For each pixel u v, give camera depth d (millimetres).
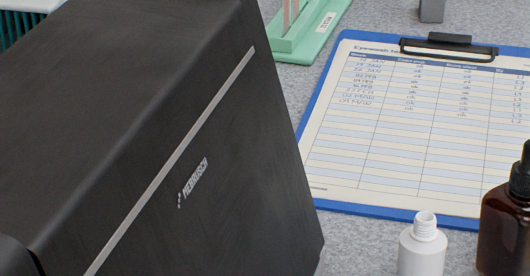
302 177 627
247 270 529
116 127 431
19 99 453
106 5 547
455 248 682
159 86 464
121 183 415
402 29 997
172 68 480
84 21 529
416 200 727
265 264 552
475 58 920
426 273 606
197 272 474
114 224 407
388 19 1018
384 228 703
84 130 428
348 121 827
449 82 887
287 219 589
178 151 464
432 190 738
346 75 900
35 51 497
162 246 444
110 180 407
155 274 436
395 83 886
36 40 508
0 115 440
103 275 396
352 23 1010
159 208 444
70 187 390
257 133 557
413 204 722
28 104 449
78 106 447
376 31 993
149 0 553
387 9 1041
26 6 740
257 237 545
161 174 447
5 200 382
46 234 365
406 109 844
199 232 479
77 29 520
